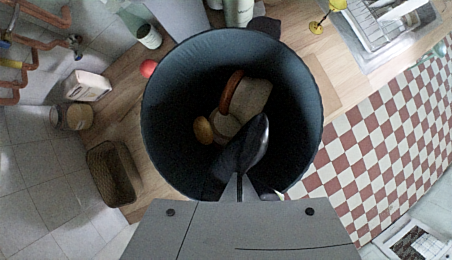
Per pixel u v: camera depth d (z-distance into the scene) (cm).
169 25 35.9
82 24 30.4
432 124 124.6
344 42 46.9
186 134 36.5
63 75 40.2
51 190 34.9
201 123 36.7
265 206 10.0
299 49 48.5
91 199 48.1
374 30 45.0
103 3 29.4
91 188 50.6
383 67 46.1
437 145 125.4
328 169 139.5
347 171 138.2
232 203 10.5
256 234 8.0
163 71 22.6
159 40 48.0
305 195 142.9
